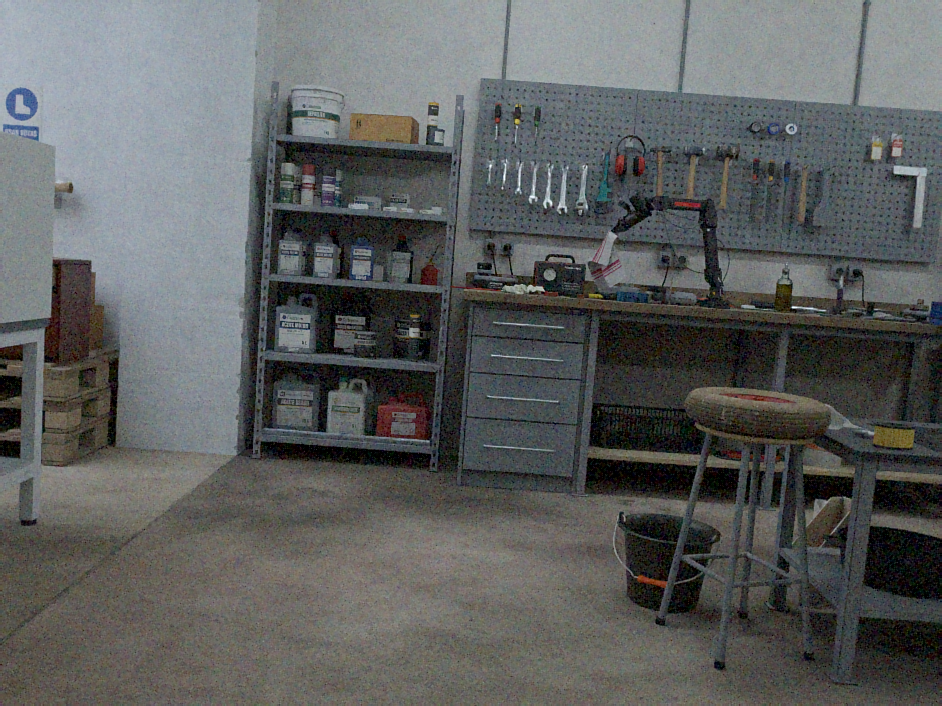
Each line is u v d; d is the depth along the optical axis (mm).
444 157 4373
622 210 4563
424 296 4663
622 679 2248
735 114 4511
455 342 4685
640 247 4627
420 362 4385
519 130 4530
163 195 4260
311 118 4263
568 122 4523
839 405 4696
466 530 3417
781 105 4504
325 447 4713
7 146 2723
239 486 3811
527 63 4543
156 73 4205
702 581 2759
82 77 4573
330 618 2493
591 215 4567
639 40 4526
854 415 4700
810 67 4530
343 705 2014
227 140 4232
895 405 4693
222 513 3405
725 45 4524
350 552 3063
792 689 2262
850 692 2269
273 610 2519
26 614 2373
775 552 2829
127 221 4273
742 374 4615
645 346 4676
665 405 4705
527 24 4524
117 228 4645
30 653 2154
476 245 4635
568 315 4005
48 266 3035
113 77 4571
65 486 3616
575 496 4063
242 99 4212
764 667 2381
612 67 4540
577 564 3113
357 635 2394
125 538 3037
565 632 2516
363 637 2384
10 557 2781
